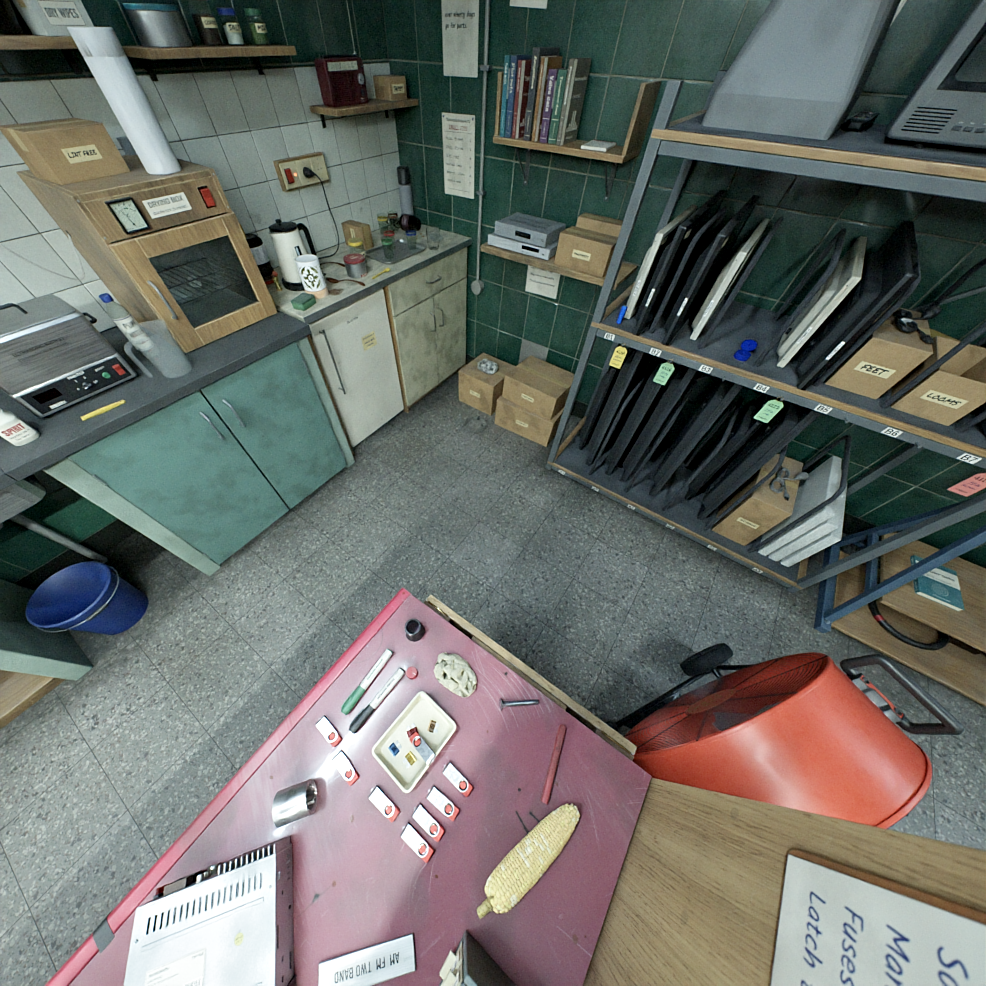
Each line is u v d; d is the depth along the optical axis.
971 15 0.674
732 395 1.348
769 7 0.810
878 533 1.569
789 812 0.333
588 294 1.835
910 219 1.113
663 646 1.518
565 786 0.565
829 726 0.708
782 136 0.875
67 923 1.030
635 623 1.575
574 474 2.011
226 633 1.523
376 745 0.574
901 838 0.248
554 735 0.606
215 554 1.618
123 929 0.470
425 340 2.143
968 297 1.147
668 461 1.725
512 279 2.025
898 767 0.673
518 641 1.522
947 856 0.223
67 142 0.927
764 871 0.323
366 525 1.862
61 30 0.911
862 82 0.856
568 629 1.555
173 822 1.162
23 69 0.963
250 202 1.510
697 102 1.207
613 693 1.408
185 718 1.336
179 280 1.311
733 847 0.366
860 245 1.110
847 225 1.194
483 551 1.780
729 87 0.890
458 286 2.138
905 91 0.981
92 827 1.152
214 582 1.661
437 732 0.604
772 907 0.299
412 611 0.730
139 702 1.365
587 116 1.391
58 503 1.502
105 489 1.155
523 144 1.430
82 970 0.449
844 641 1.542
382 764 0.559
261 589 1.644
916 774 0.673
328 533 1.829
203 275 1.493
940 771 1.274
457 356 2.518
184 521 1.414
